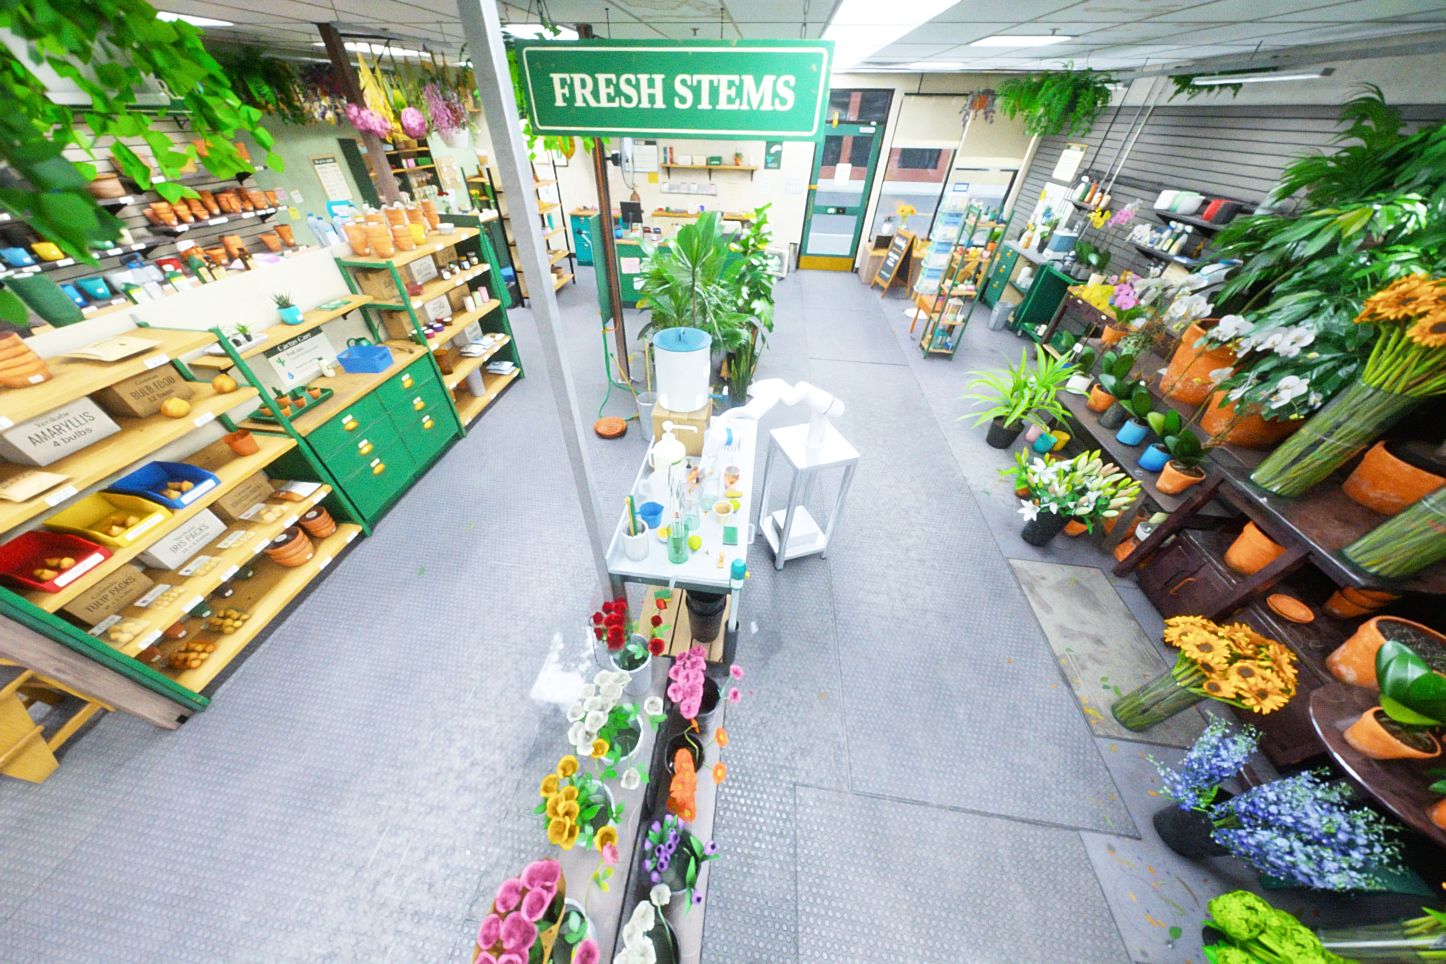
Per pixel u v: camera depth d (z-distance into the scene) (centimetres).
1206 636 176.9
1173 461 268.5
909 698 226.5
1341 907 169.1
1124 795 196.0
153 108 202.7
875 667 238.9
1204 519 260.4
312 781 195.8
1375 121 255.1
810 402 215.8
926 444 399.3
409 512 324.9
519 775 198.6
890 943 159.8
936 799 193.4
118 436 191.9
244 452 233.1
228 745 206.3
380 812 187.6
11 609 156.0
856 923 163.6
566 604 266.9
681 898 159.8
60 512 186.6
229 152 107.9
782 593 275.1
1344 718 159.3
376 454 304.2
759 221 440.2
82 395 168.0
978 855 179.1
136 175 97.5
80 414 183.5
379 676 232.0
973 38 330.8
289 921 162.4
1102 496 270.9
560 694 226.2
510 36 240.9
